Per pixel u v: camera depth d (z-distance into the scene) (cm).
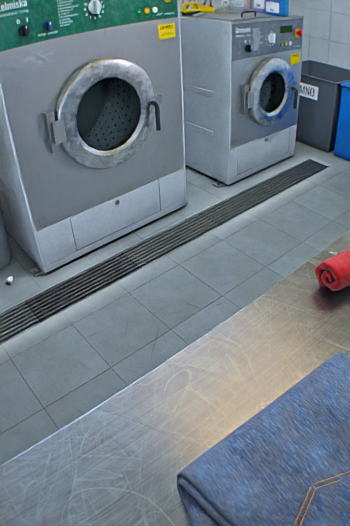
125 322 180.8
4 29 139.3
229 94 230.7
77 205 200.3
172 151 223.1
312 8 307.5
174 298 191.0
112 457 47.0
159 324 178.9
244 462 41.0
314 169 284.4
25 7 139.8
